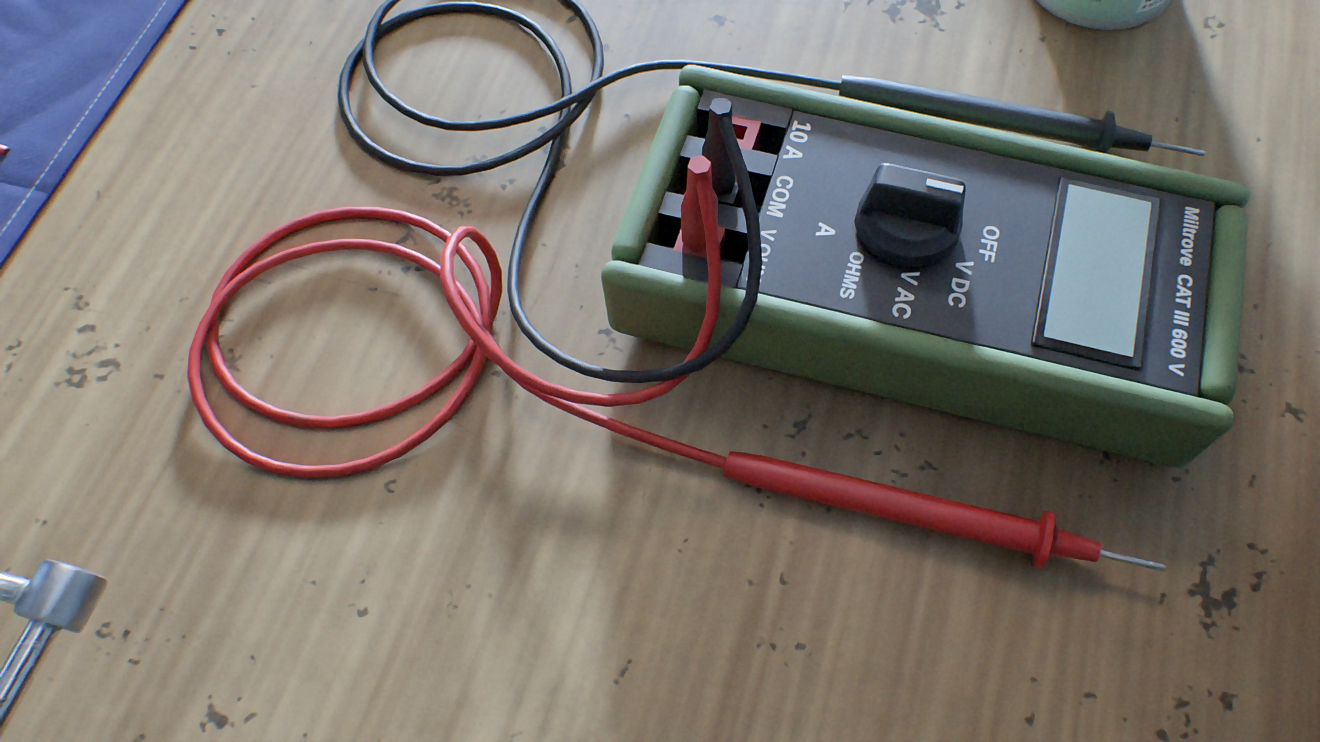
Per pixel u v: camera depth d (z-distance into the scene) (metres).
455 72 0.400
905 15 0.418
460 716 0.296
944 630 0.310
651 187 0.329
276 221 0.369
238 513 0.321
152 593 0.310
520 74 0.400
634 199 0.327
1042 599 0.314
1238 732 0.298
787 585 0.315
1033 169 0.338
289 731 0.293
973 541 0.322
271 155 0.381
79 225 0.366
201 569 0.313
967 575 0.317
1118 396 0.300
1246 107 0.400
